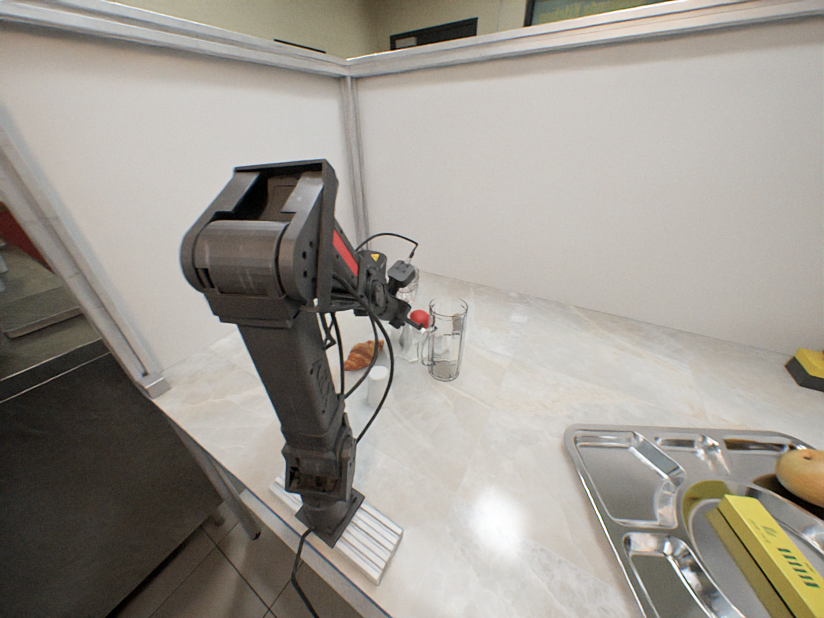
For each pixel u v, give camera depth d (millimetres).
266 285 193
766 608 323
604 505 397
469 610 329
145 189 569
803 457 413
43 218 449
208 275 205
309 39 2435
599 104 645
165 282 638
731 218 618
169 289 648
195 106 604
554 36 612
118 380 669
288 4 2220
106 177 518
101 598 758
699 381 610
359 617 871
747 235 617
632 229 716
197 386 634
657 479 444
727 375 622
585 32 586
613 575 351
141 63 520
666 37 554
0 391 523
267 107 731
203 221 208
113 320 549
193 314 705
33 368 551
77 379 608
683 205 648
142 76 525
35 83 430
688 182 628
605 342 726
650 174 654
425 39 2849
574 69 641
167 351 676
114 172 526
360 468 471
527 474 456
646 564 359
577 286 844
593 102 649
